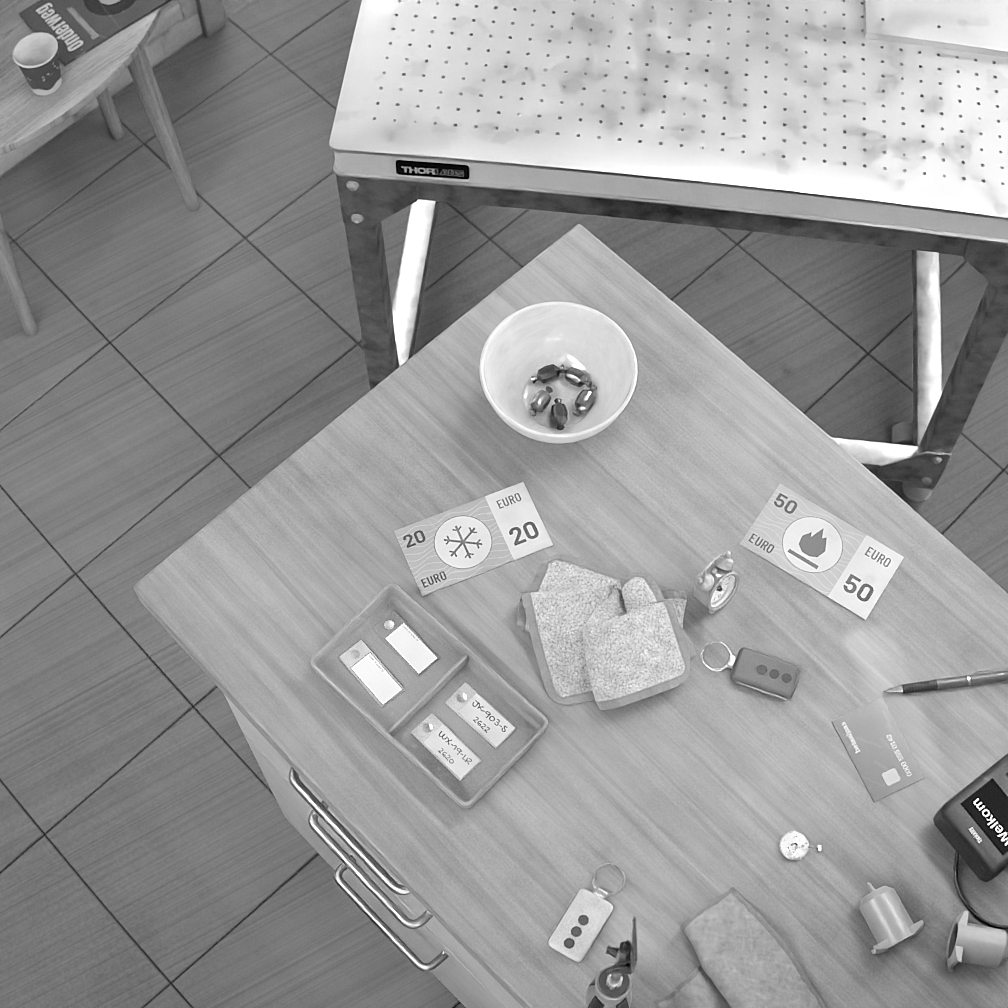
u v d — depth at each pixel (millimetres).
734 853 1458
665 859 1457
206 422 2737
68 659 2554
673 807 1478
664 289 2843
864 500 1610
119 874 2403
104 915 2375
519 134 2008
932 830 1463
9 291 2704
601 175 1997
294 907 2383
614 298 1713
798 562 1580
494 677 1512
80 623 2581
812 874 1448
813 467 1626
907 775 1485
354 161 2026
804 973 1402
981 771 1487
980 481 2678
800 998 1386
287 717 1518
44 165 2980
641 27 2085
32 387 2771
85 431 2732
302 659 1543
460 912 1437
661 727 1511
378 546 1593
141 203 2937
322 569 1583
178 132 3007
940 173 1982
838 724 1508
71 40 2462
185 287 2855
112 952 2351
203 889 2394
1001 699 1517
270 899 2388
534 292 1717
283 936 2363
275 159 2974
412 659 1535
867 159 1990
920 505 2659
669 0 2106
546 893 1444
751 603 1564
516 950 1422
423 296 2840
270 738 1512
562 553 1588
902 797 1478
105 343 2807
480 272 2861
